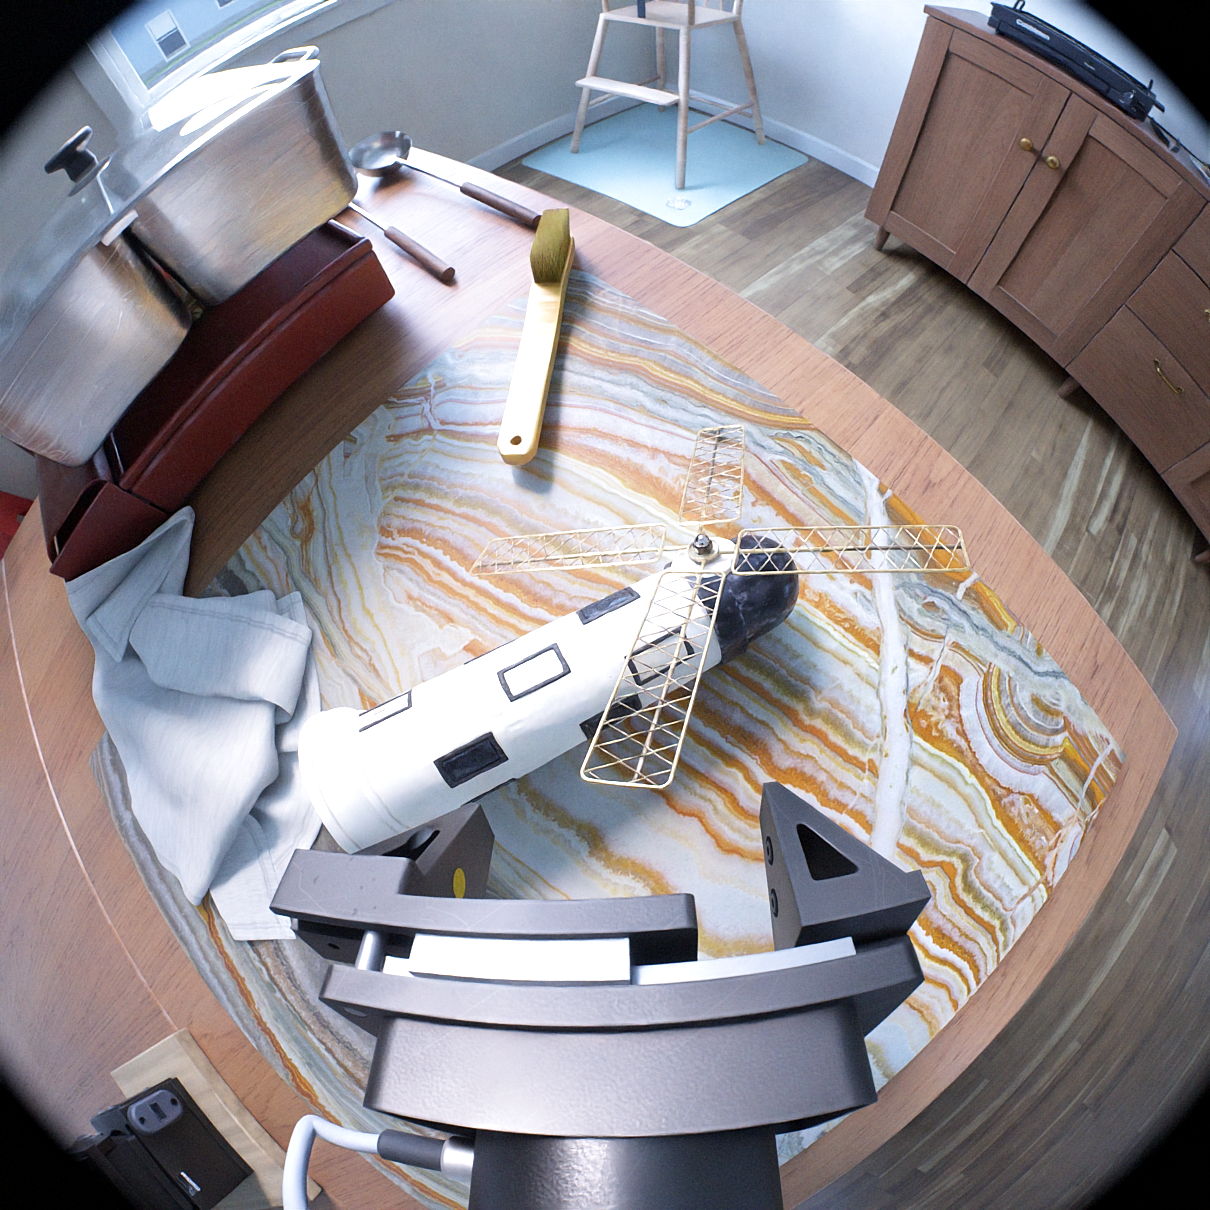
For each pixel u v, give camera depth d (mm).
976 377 1145
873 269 1256
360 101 953
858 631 264
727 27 1111
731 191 1367
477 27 937
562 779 256
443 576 286
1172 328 635
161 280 196
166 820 244
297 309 282
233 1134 182
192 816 237
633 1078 58
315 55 187
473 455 304
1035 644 253
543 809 253
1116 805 223
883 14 741
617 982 73
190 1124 167
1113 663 246
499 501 295
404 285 354
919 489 284
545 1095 56
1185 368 665
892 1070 198
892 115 1069
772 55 1132
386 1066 59
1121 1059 623
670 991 68
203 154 147
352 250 279
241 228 203
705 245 1299
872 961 65
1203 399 662
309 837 252
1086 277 765
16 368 136
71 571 245
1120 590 974
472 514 294
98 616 273
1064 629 255
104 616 274
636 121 1532
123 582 286
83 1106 180
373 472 307
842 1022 60
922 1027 204
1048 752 237
